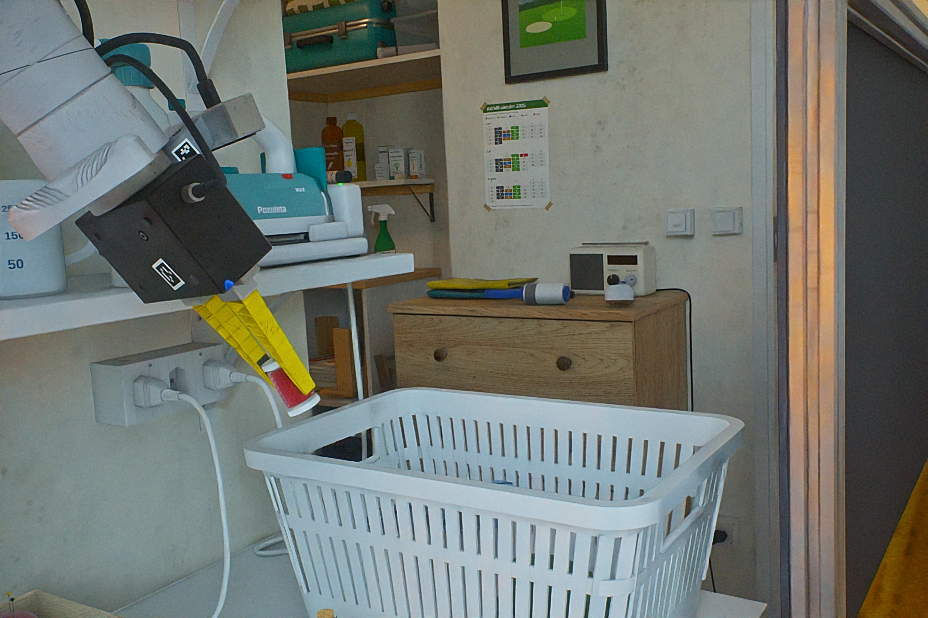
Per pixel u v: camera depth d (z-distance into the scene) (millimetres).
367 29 3017
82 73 525
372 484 776
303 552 872
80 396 967
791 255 570
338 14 3078
